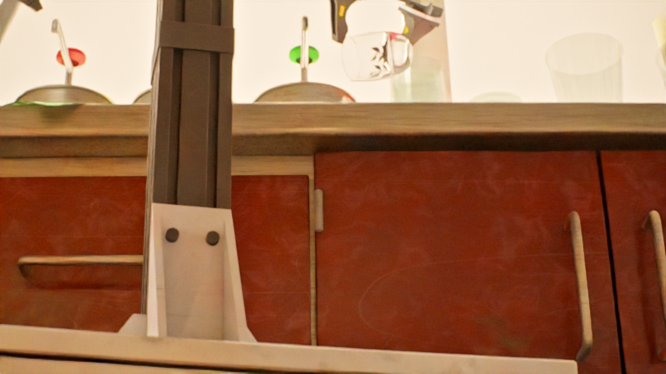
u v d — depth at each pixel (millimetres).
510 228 1325
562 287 1296
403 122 1349
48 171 1367
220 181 1013
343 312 1281
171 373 758
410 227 1323
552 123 1351
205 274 967
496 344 1269
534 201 1339
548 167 1357
